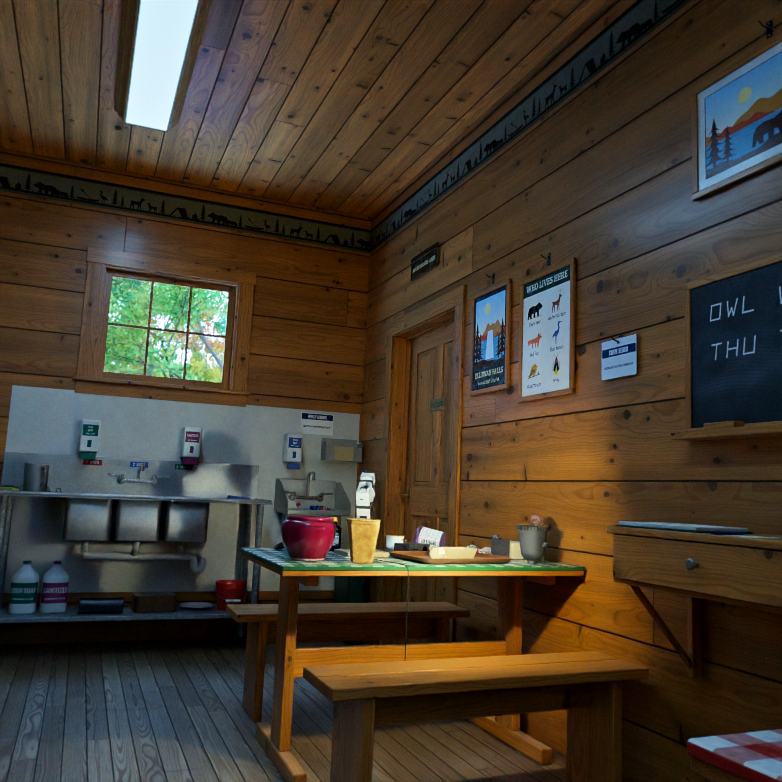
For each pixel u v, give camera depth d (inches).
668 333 103.56
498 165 153.56
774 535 82.96
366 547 105.11
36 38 139.97
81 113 167.91
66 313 189.16
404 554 118.15
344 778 86.48
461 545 153.42
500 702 94.98
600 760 97.80
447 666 94.64
